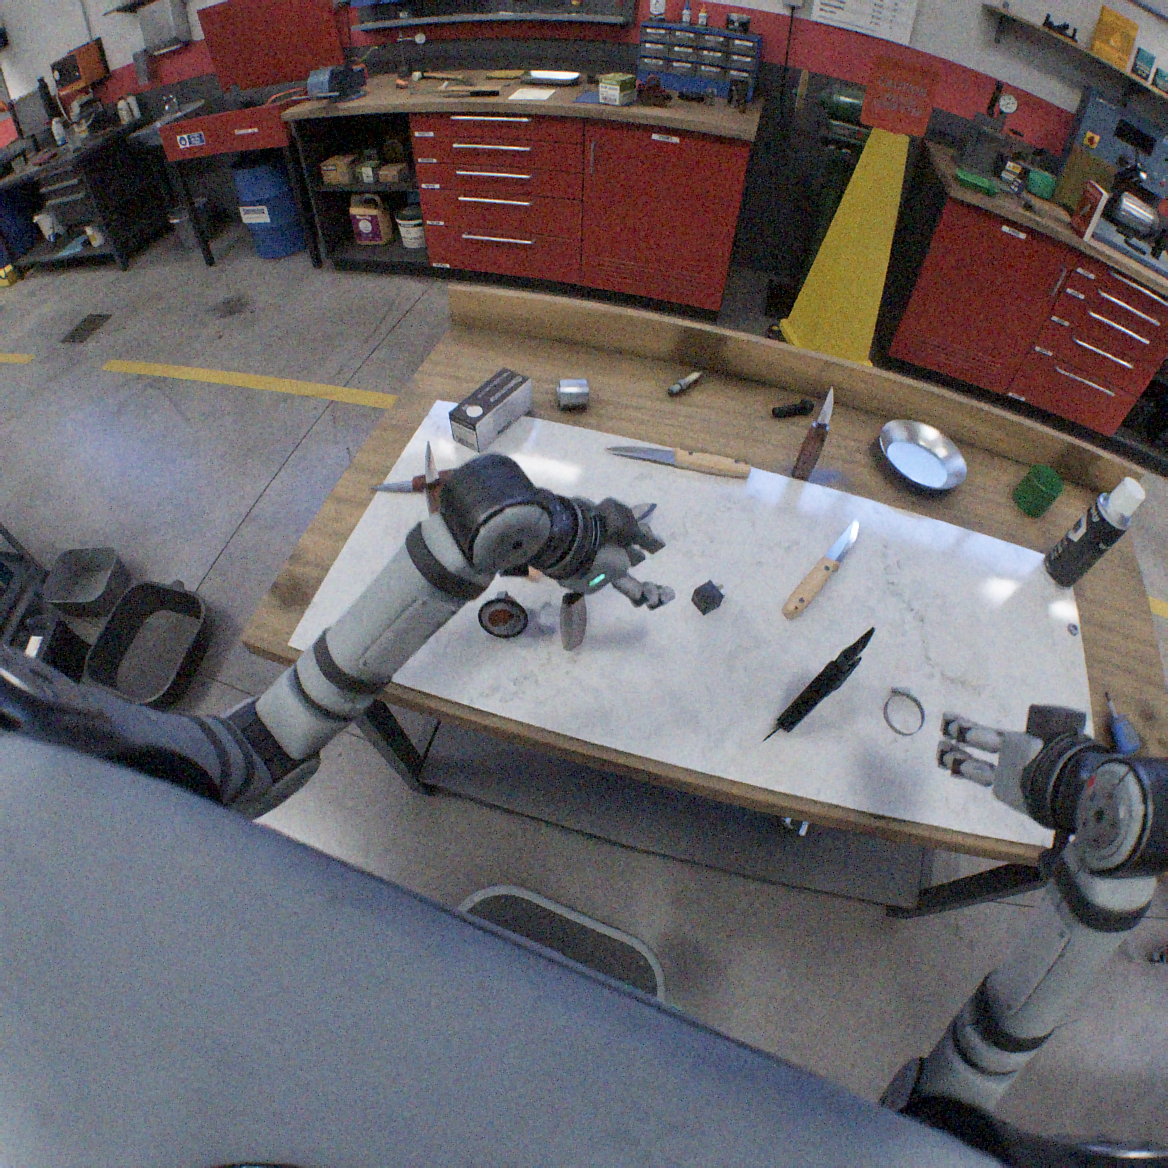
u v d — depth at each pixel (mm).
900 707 660
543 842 1390
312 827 1390
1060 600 742
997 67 1567
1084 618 729
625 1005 90
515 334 1038
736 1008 1174
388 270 2764
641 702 667
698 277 2322
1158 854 213
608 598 739
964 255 1832
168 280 2935
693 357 973
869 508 824
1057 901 272
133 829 96
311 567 764
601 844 1388
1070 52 1334
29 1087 64
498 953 93
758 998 1184
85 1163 58
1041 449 860
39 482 2052
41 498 2000
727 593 744
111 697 274
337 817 1407
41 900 85
